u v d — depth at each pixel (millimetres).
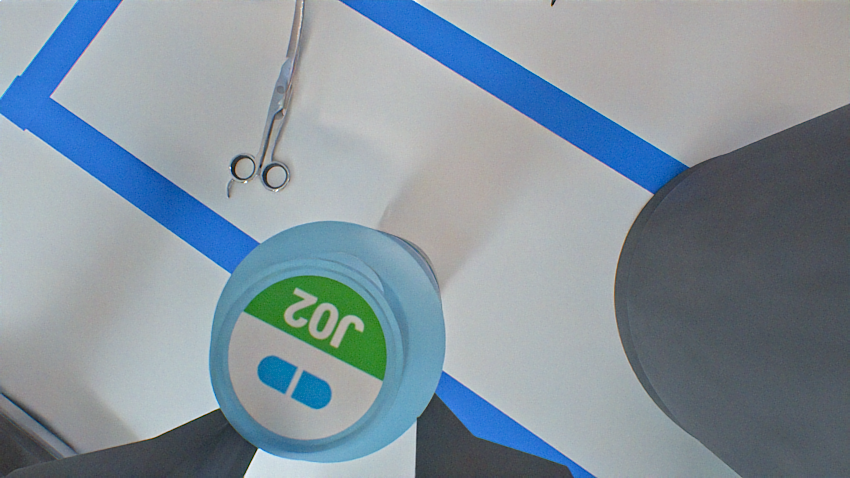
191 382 225
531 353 218
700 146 224
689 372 152
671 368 166
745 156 162
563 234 223
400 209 228
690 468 210
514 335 220
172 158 236
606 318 218
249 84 238
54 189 237
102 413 226
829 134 122
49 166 239
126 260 232
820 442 98
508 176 227
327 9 239
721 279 134
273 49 239
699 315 143
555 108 229
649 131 226
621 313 210
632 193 223
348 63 236
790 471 112
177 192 234
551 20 233
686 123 225
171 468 65
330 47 237
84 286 232
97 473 63
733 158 172
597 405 215
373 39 237
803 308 101
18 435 202
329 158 232
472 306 222
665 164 224
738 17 229
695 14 230
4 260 235
